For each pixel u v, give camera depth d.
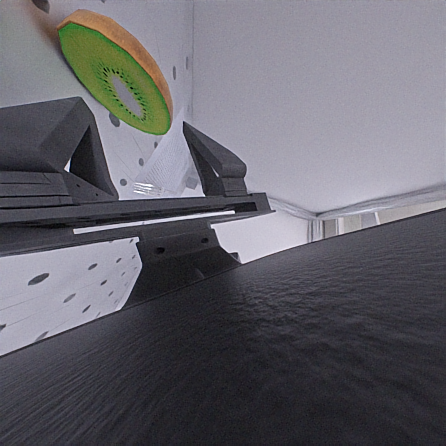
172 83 0.142
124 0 0.073
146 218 0.074
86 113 0.063
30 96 0.057
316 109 0.186
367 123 0.191
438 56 0.125
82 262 0.127
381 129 0.195
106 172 0.073
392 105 0.166
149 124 0.093
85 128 0.060
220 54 0.151
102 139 0.095
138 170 0.150
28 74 0.054
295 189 0.399
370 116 0.182
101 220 0.064
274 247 0.467
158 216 0.077
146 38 0.094
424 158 0.227
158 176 0.203
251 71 0.160
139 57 0.058
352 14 0.113
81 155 0.064
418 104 0.161
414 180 0.279
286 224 0.525
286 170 0.323
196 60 0.160
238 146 0.278
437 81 0.140
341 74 0.148
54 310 0.119
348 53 0.133
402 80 0.144
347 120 0.192
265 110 0.200
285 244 0.490
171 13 0.105
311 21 0.120
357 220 1.115
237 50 0.145
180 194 0.389
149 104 0.077
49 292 0.106
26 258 0.081
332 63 0.142
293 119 0.205
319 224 0.542
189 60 0.154
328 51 0.134
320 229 0.531
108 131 0.096
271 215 0.511
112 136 0.101
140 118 0.088
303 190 0.396
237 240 0.423
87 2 0.061
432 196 0.282
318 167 0.293
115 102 0.079
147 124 0.093
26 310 0.094
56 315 0.124
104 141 0.097
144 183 0.173
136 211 0.052
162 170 0.207
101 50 0.055
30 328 0.103
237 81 0.172
